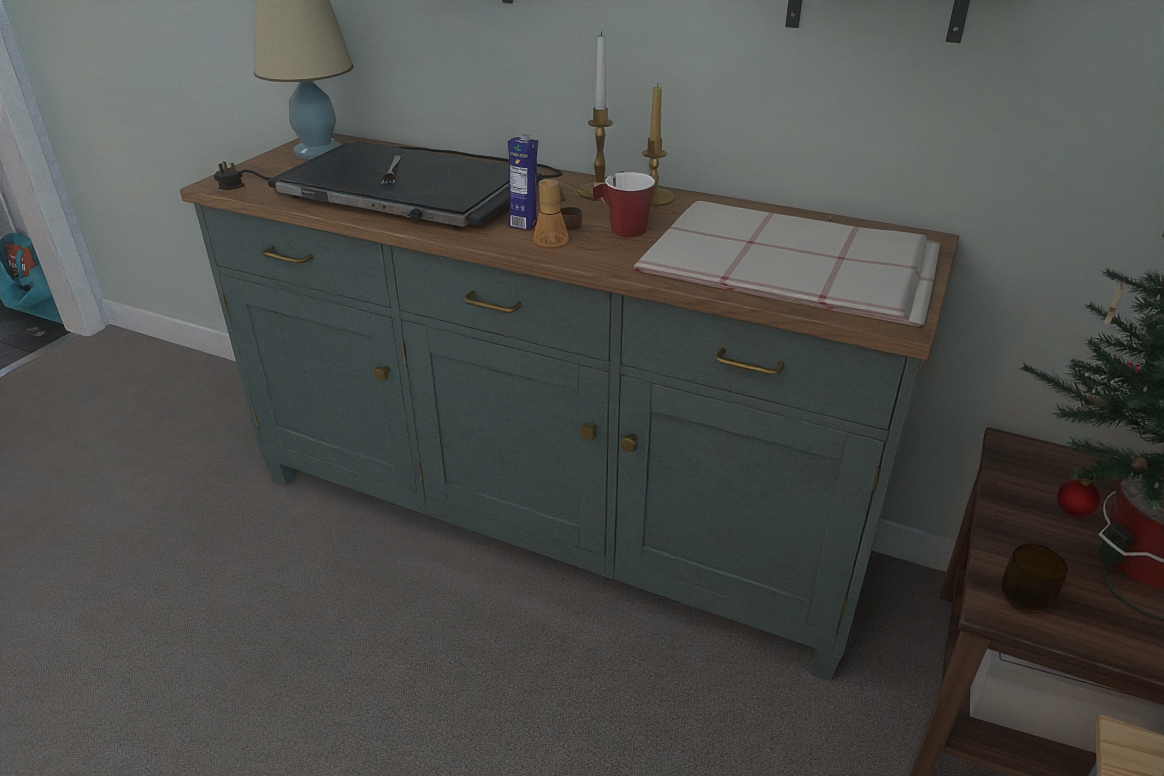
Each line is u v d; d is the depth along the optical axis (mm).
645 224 1562
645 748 1610
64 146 2594
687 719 1661
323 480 2262
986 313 1644
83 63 2371
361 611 1890
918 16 1436
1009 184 1509
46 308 3004
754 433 1485
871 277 1396
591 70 1739
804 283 1381
